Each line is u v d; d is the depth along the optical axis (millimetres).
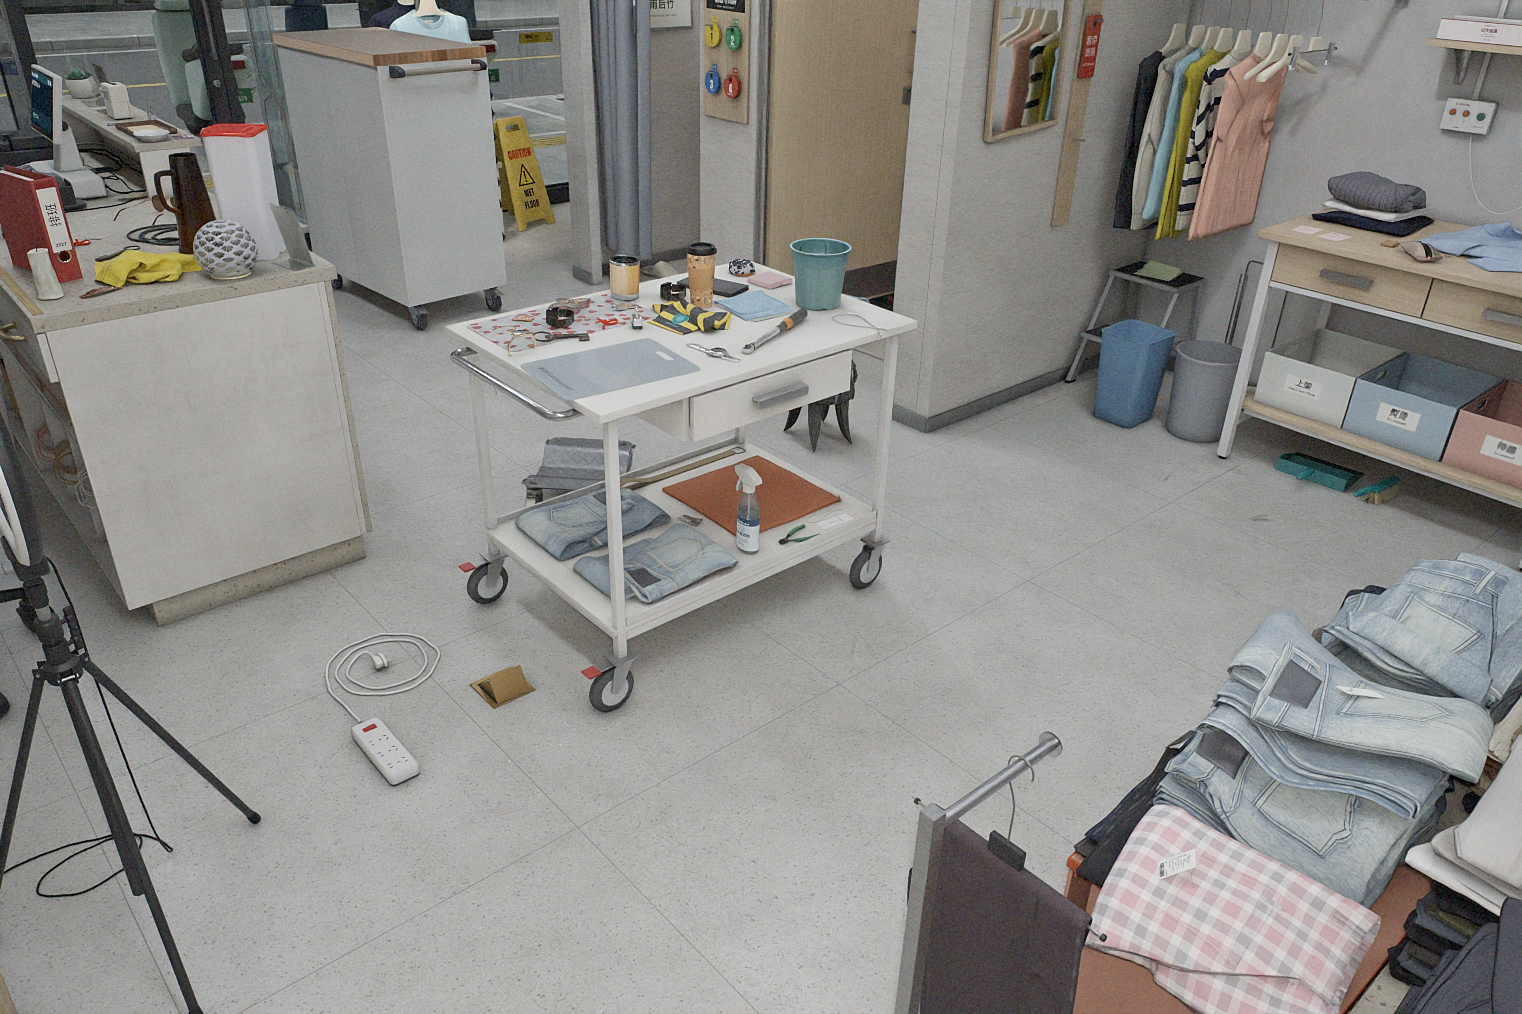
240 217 2935
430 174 4871
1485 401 3761
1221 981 1555
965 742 2714
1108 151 4381
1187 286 4507
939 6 3655
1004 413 4471
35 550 1644
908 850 2401
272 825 2417
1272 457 4175
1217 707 1759
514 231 6658
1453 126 3808
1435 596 1899
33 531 1611
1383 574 3456
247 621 3080
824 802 2521
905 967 1538
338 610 3138
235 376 2905
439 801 2493
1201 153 4069
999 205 4055
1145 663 3017
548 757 2629
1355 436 3826
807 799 2528
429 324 5206
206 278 2843
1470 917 1492
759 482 2904
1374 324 4228
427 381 4606
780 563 3000
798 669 2953
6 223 2816
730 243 4837
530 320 2850
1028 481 3950
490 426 4237
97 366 2680
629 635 2718
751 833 2432
